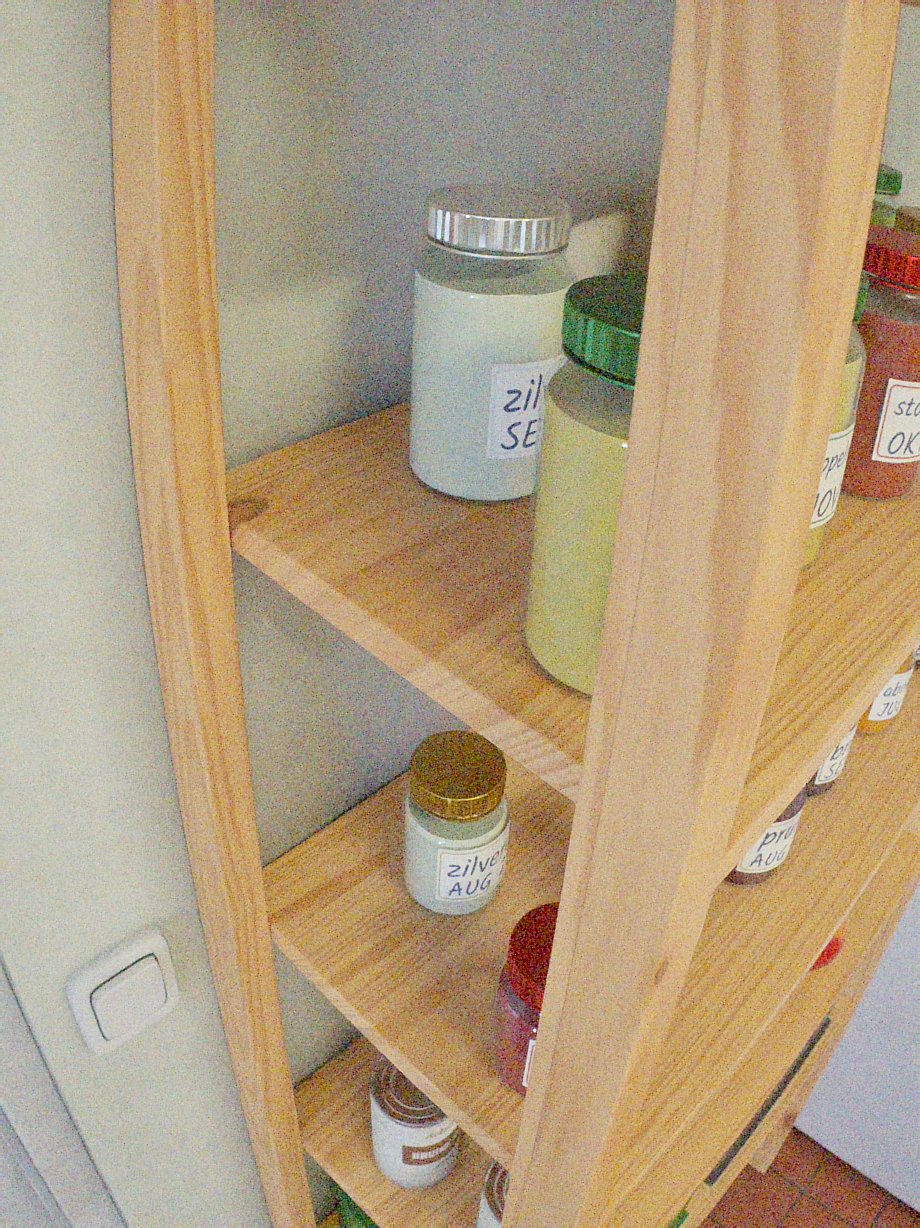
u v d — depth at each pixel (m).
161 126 0.355
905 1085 1.356
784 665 0.404
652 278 0.223
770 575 0.238
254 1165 0.828
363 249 0.523
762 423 0.216
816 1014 0.907
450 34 0.500
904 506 0.534
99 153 0.383
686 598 0.250
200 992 0.668
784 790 0.346
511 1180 0.444
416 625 0.410
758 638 0.249
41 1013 0.551
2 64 0.329
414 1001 0.587
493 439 0.470
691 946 0.328
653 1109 0.532
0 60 0.328
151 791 0.560
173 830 0.587
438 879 0.619
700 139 0.200
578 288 0.339
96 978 0.567
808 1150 1.573
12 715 0.463
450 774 0.606
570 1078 0.369
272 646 0.594
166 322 0.398
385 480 0.509
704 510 0.236
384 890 0.657
